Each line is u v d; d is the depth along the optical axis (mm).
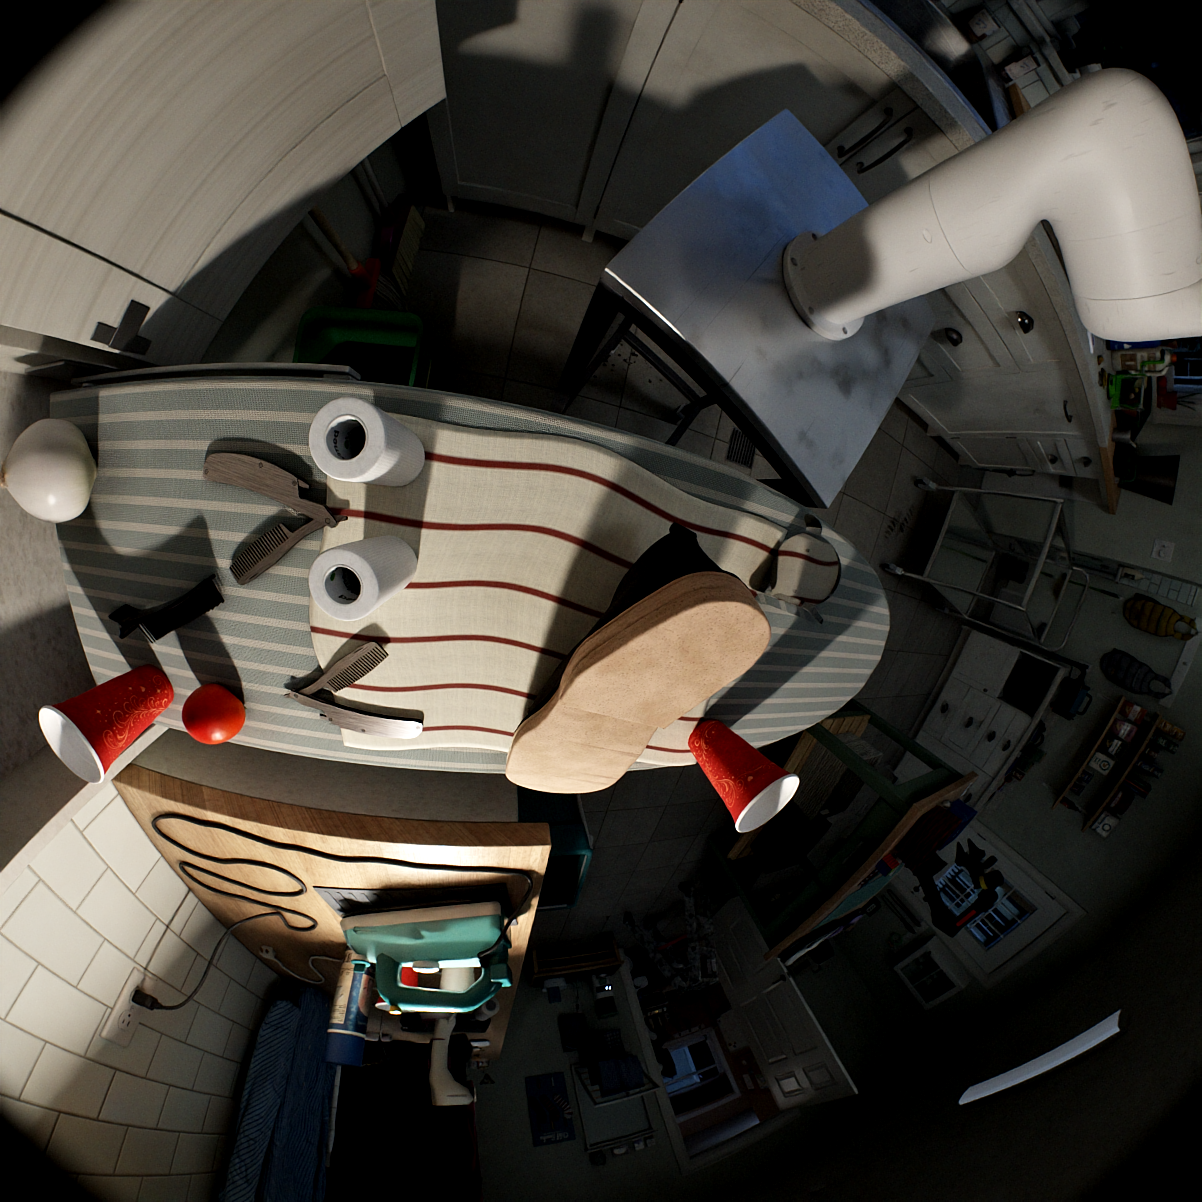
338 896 342
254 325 361
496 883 390
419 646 257
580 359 391
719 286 233
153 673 190
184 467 161
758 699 370
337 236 386
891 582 1656
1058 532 851
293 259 371
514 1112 1182
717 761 305
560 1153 921
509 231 749
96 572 153
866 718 1713
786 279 235
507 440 219
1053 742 1472
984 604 2143
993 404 833
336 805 342
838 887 1131
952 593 1512
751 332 254
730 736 322
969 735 1901
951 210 92
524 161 494
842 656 385
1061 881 1055
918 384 981
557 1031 1884
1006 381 675
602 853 1902
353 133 131
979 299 467
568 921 2224
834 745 1370
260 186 115
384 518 217
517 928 457
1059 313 319
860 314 227
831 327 255
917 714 2388
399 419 197
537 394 970
